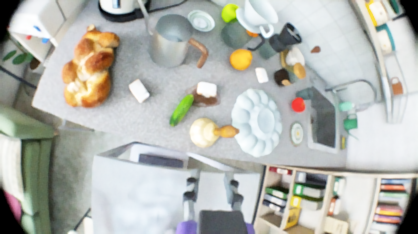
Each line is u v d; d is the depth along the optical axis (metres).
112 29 0.322
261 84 0.520
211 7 0.485
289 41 0.414
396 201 0.355
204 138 0.351
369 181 0.656
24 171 0.357
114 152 0.348
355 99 0.867
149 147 0.998
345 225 0.568
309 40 0.549
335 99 0.889
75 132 0.873
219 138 0.415
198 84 0.404
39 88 0.213
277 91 0.555
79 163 0.849
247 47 0.486
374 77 0.544
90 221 0.685
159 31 0.355
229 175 0.178
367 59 0.464
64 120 0.311
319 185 1.062
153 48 0.323
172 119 0.341
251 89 0.482
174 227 0.288
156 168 0.299
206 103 0.413
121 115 0.314
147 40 0.365
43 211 0.453
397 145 0.504
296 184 1.131
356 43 0.423
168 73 0.379
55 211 0.628
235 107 0.449
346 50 0.495
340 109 0.901
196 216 0.316
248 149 0.437
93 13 0.296
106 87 0.273
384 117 0.665
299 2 0.385
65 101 0.251
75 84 0.230
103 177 0.245
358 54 0.473
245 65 0.433
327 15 0.381
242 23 0.371
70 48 0.263
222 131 0.279
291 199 1.112
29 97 0.661
